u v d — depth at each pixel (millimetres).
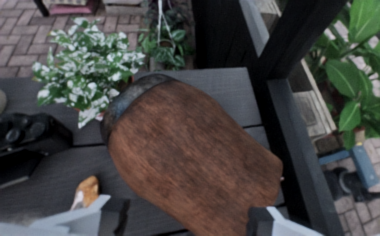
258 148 191
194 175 154
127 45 227
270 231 88
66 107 295
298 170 286
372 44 2311
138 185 162
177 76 375
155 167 157
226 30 690
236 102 370
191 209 151
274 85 370
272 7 873
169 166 156
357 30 1005
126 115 180
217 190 150
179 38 1073
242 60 550
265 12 839
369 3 950
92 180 239
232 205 146
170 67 1154
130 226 228
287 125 327
